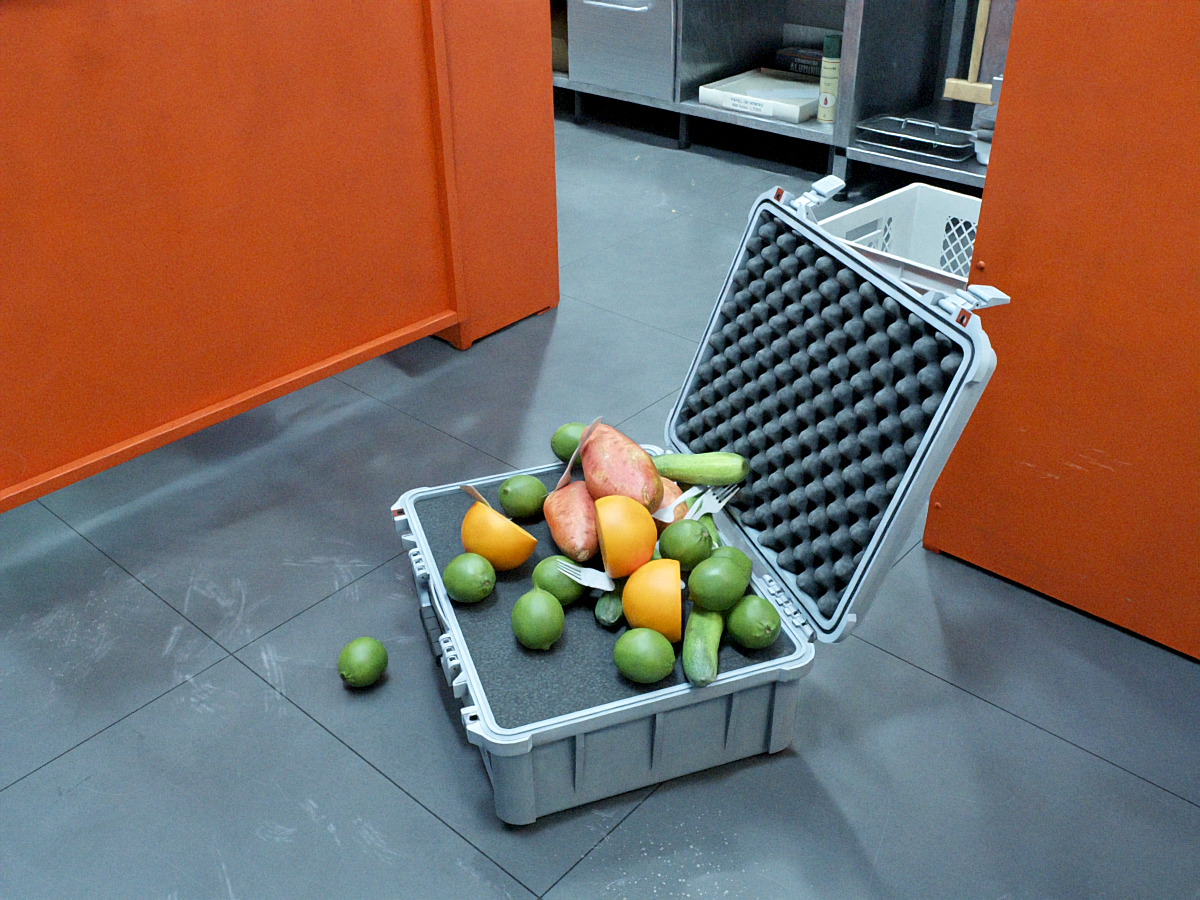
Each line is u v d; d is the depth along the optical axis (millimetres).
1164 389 1395
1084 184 1359
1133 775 1358
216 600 1665
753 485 1478
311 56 1838
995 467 1603
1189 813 1308
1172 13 1222
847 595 1291
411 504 1590
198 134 1745
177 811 1330
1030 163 1393
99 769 1388
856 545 1315
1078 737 1411
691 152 3517
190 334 1859
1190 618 1496
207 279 1846
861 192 3175
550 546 1512
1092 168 1345
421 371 2280
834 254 1396
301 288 1987
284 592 1679
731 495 1504
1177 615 1507
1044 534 1594
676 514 1451
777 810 1320
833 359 1366
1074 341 1448
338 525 1824
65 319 1696
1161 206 1310
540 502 1539
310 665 1542
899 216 2448
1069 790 1340
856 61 2905
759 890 1227
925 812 1315
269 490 1915
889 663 1531
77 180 1635
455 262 2198
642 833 1294
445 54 2051
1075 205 1377
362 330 2121
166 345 1834
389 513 1852
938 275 2053
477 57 2111
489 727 1218
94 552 1771
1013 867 1248
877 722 1438
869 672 1516
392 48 1946
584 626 1372
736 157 3467
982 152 2852
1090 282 1403
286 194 1897
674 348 2354
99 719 1460
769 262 1528
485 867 1258
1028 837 1282
